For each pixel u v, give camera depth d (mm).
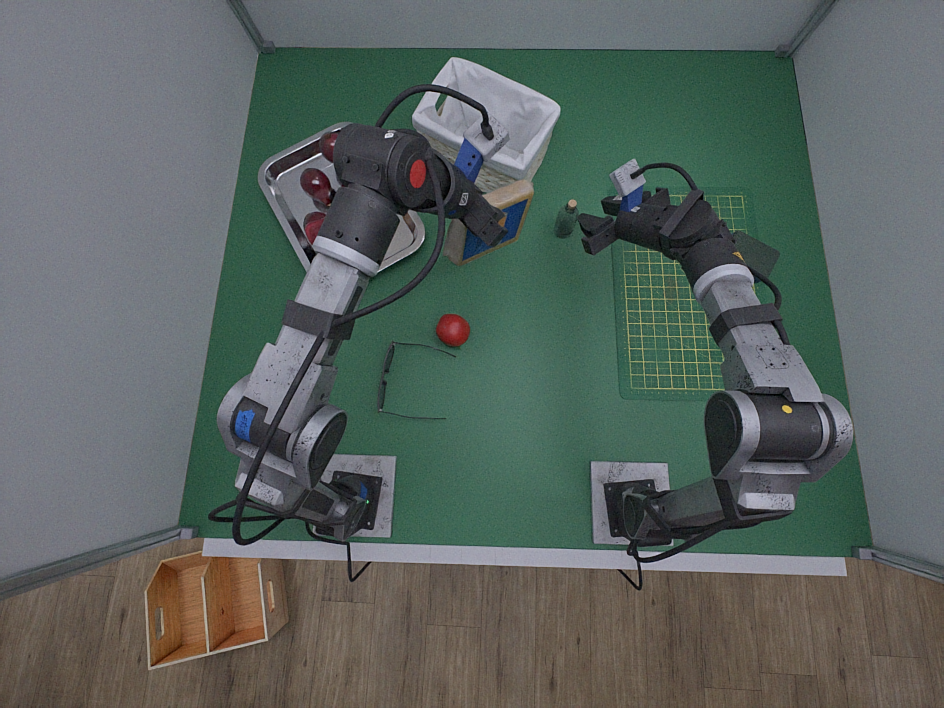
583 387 761
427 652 1381
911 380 639
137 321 628
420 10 847
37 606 1427
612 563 699
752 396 354
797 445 336
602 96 896
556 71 911
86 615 1419
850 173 757
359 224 329
